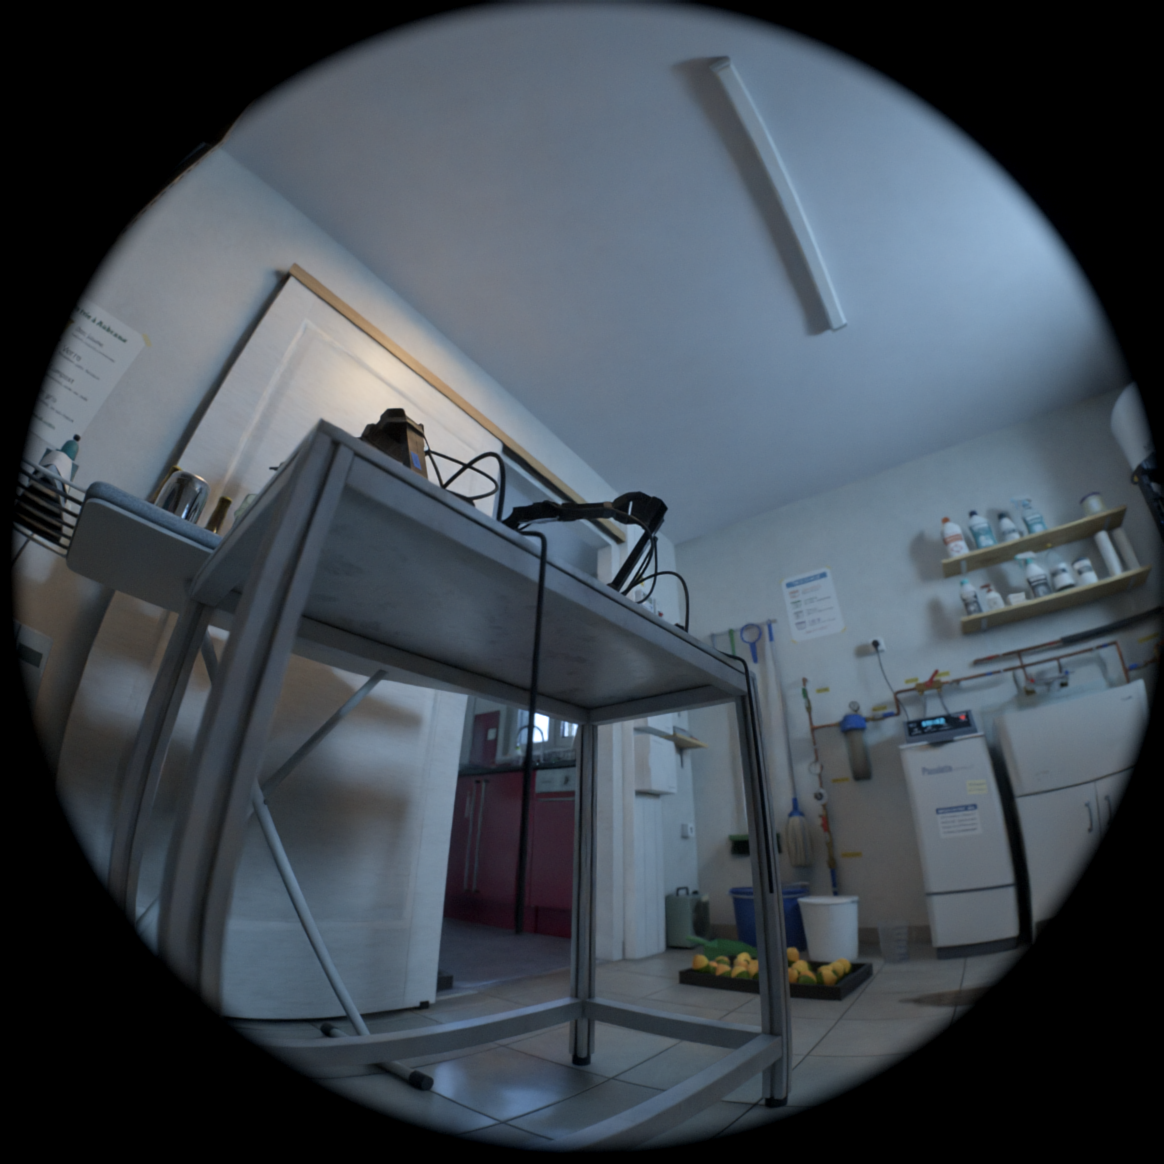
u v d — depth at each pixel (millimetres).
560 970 1771
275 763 1159
